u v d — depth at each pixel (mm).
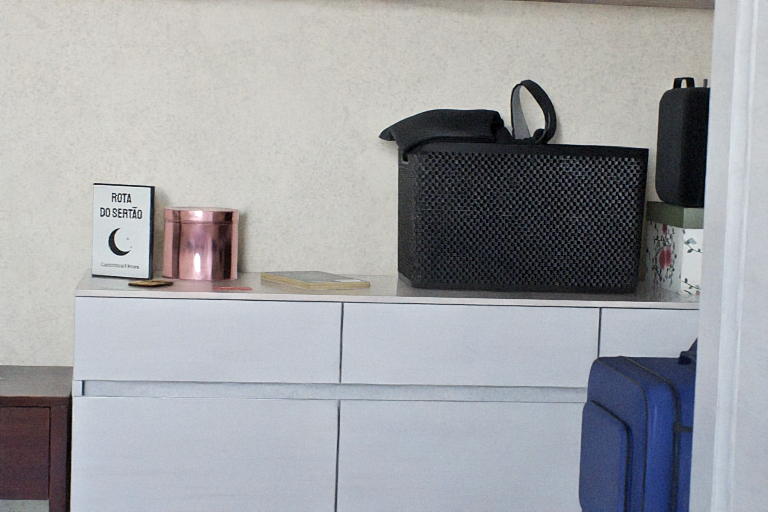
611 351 3190
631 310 3188
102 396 3082
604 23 3571
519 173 3273
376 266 3555
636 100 3595
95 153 3460
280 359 3111
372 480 3153
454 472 3172
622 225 3309
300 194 3521
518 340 3165
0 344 3469
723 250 2273
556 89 3570
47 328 3478
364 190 3537
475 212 3272
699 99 3351
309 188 3522
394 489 3160
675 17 3590
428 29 3525
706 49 3604
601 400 2648
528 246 3291
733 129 2254
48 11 3423
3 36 3416
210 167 3492
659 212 3511
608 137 3594
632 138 3601
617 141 3597
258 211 3513
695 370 2584
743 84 2249
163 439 3096
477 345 3156
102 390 3116
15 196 3447
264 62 3487
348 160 3527
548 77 3566
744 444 2227
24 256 3460
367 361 3132
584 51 3571
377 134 3530
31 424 3116
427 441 3160
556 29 3559
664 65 3596
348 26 3503
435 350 3147
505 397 3215
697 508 2357
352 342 3125
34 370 3410
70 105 3445
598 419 2595
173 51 3462
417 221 3268
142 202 3265
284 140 3507
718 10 2320
